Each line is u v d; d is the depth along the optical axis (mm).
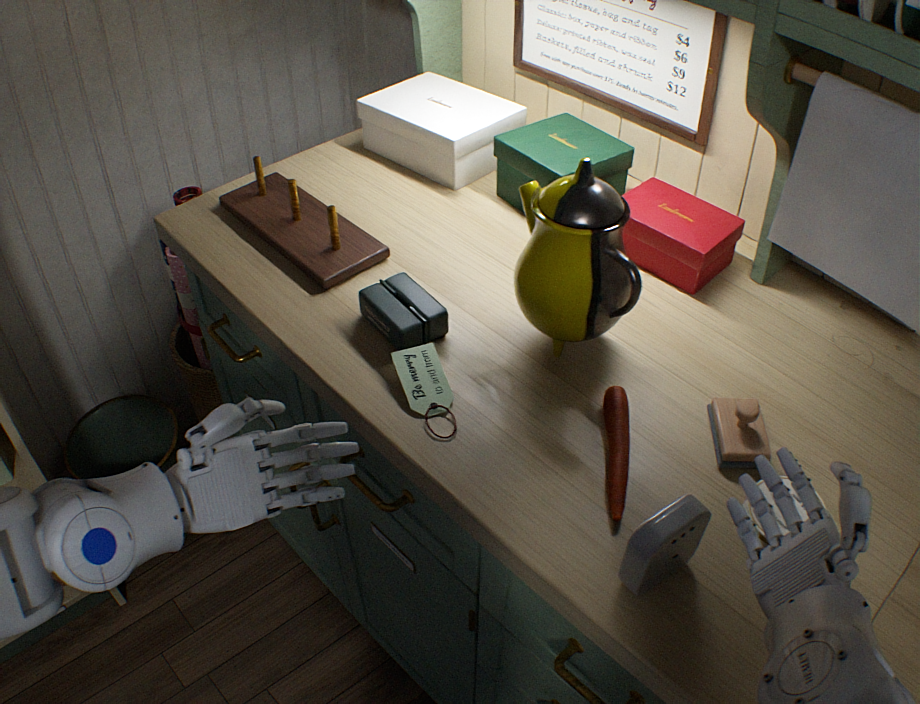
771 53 687
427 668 1300
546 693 920
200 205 1173
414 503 933
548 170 1037
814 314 964
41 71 1223
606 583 684
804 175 770
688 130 1068
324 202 1167
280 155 1721
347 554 1284
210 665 1520
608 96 1151
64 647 1525
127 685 1470
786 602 463
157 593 1648
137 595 1641
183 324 1549
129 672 1494
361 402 858
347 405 860
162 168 1524
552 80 1223
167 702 1448
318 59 1644
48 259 1438
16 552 479
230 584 1675
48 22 1179
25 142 1274
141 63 1360
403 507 962
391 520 1013
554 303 819
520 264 851
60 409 1642
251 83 1562
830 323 950
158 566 1703
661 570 656
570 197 770
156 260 1635
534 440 815
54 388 1603
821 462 779
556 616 783
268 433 672
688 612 657
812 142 740
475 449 807
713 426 812
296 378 1037
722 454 771
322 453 688
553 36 1181
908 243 709
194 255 1072
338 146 1303
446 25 1311
